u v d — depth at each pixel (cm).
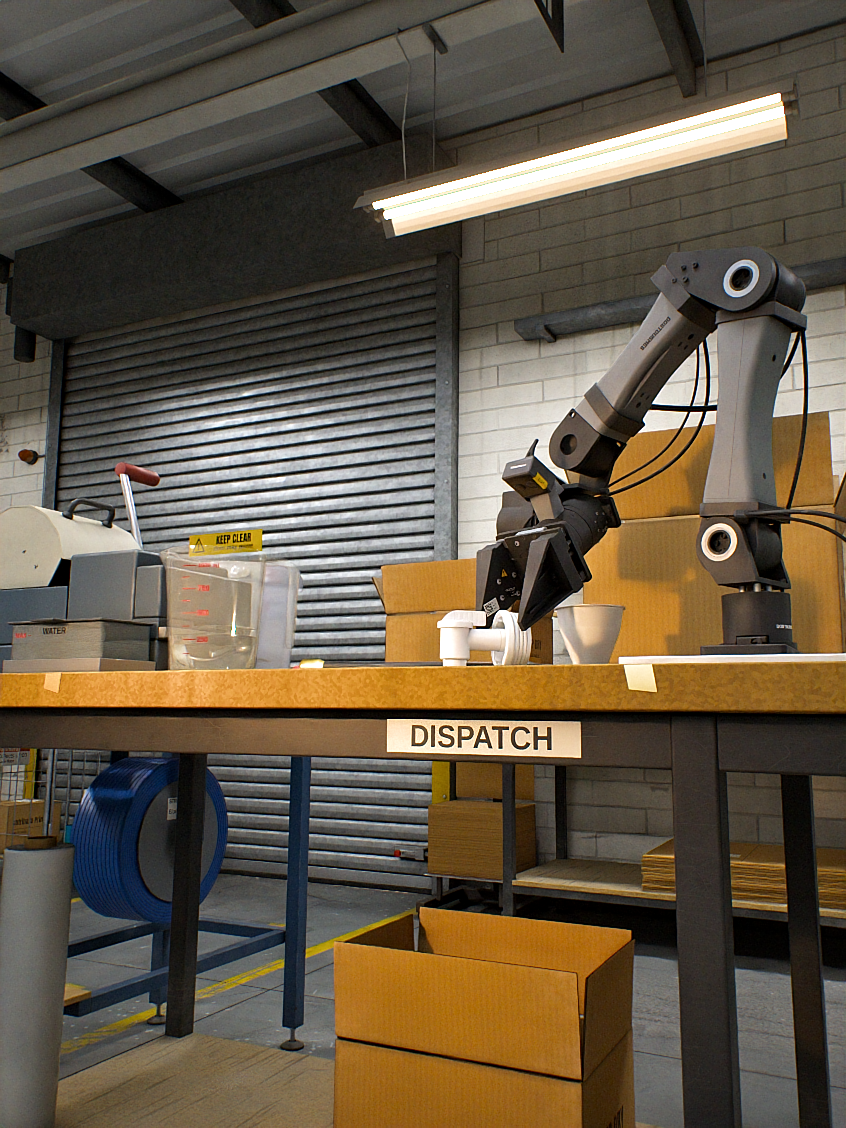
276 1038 252.5
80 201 573.5
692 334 104.4
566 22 422.4
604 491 111.9
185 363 561.8
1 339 646.9
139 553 132.2
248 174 542.7
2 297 651.9
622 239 455.3
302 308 528.8
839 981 313.5
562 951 134.0
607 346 451.4
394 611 157.8
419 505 478.8
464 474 476.2
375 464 494.2
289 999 246.0
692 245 439.4
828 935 377.4
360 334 509.1
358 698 94.5
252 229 507.0
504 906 362.5
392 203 367.3
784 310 96.0
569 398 456.8
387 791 465.5
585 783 427.9
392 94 472.8
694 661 87.0
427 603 154.5
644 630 127.2
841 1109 212.4
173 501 553.6
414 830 455.9
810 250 415.6
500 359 475.9
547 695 85.8
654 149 331.5
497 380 475.4
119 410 580.8
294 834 251.9
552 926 135.4
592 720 87.0
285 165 532.8
